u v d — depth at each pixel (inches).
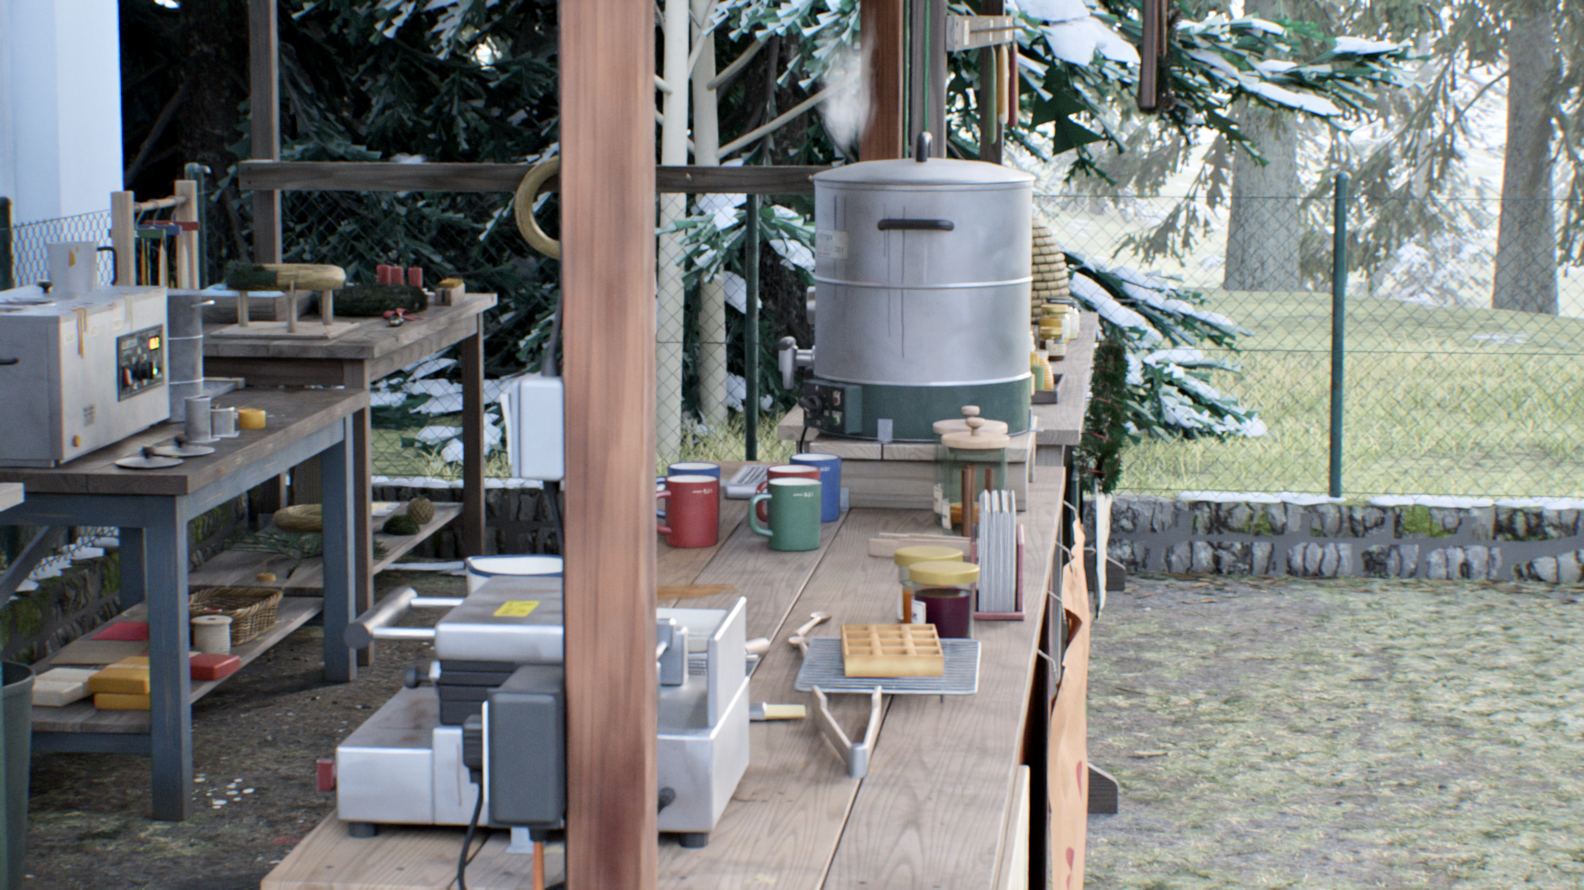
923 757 123.59
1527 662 317.41
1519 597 353.04
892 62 201.78
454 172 358.50
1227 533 366.21
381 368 317.77
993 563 151.37
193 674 269.53
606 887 101.68
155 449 253.45
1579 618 340.79
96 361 258.44
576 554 100.32
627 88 98.16
